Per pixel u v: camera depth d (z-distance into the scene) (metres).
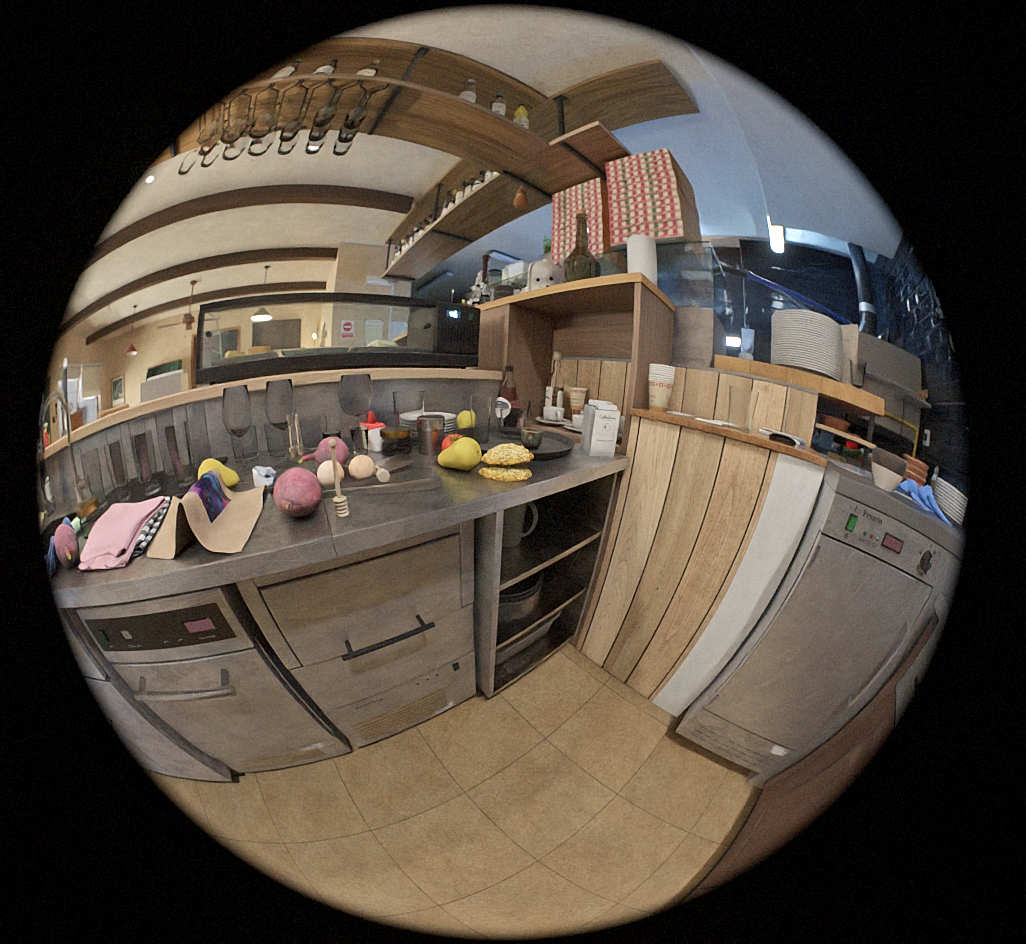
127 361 1.466
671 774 0.448
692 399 0.825
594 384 1.135
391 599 0.478
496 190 1.092
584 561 0.935
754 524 0.508
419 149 0.977
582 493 0.901
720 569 0.586
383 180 1.267
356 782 0.423
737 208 0.978
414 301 0.818
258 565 0.248
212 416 0.519
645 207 0.706
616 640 0.890
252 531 0.284
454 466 0.558
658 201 0.655
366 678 0.485
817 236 0.635
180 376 0.460
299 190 1.000
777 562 0.456
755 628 0.487
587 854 0.228
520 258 3.032
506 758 0.601
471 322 0.973
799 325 0.482
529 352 1.186
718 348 0.828
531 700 0.829
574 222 1.052
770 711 0.320
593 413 0.723
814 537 0.329
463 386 1.054
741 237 1.636
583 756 0.594
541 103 0.560
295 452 0.600
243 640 0.283
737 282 2.055
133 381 1.719
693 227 0.710
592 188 0.902
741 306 2.128
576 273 0.868
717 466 0.576
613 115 0.556
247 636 0.290
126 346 1.334
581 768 0.550
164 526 0.201
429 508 0.404
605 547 0.895
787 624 0.344
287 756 0.345
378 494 0.437
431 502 0.424
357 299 0.701
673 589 0.704
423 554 0.499
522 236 2.413
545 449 0.767
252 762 0.263
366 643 0.463
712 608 0.603
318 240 1.980
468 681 0.736
